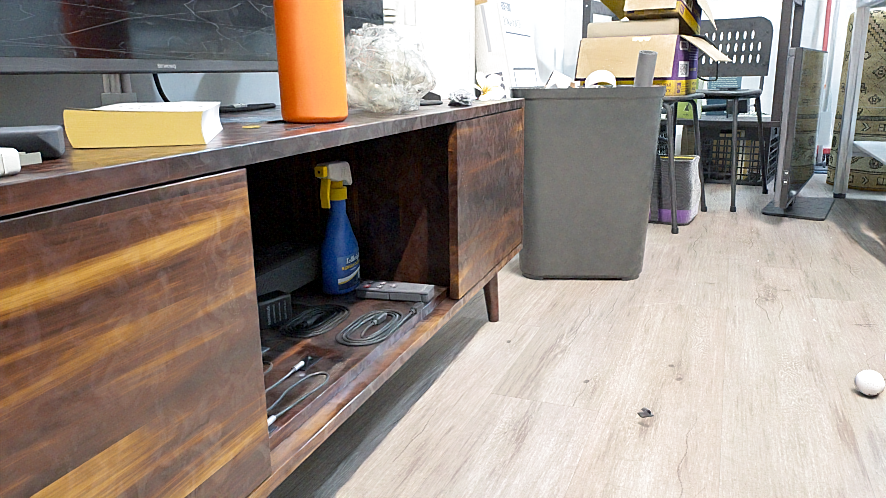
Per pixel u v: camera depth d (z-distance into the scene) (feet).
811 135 9.006
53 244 1.345
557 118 5.606
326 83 2.586
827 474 3.082
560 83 5.881
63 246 1.366
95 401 1.467
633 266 5.916
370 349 2.949
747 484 3.019
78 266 1.403
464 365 4.303
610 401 3.800
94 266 1.441
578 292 5.679
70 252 1.383
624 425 3.540
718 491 2.973
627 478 3.080
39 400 1.340
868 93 9.782
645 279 5.997
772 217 8.378
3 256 1.249
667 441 3.380
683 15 7.533
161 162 1.597
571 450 3.316
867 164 9.918
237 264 1.892
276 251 3.776
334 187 3.623
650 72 5.492
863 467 3.131
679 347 4.519
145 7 2.594
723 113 11.540
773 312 5.131
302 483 3.089
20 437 1.307
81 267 1.410
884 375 4.055
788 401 3.762
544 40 12.223
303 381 2.652
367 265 3.963
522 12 9.021
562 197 5.784
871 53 9.676
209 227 1.772
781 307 5.235
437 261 3.800
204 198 1.747
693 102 8.455
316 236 4.040
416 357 4.439
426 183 3.714
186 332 1.719
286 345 3.010
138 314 1.565
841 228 7.744
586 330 4.845
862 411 3.638
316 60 2.552
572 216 5.821
